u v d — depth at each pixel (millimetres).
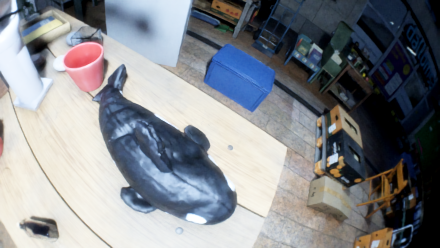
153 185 204
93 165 267
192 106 411
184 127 369
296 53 2047
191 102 418
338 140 1100
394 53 1963
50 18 538
